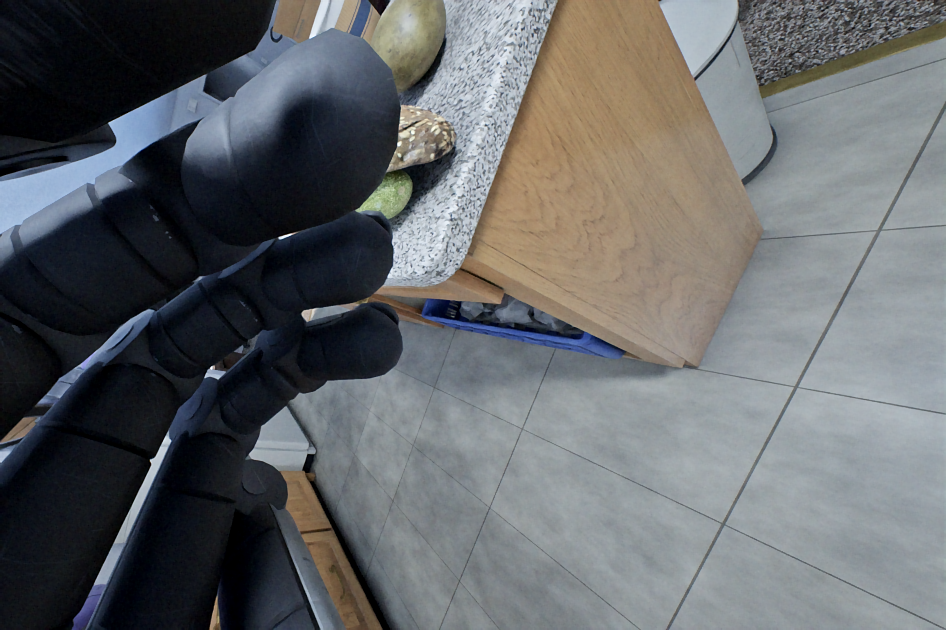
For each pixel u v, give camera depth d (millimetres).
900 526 339
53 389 184
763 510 418
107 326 51
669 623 468
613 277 317
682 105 291
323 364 72
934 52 383
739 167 474
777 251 456
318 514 1294
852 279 398
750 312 466
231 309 66
